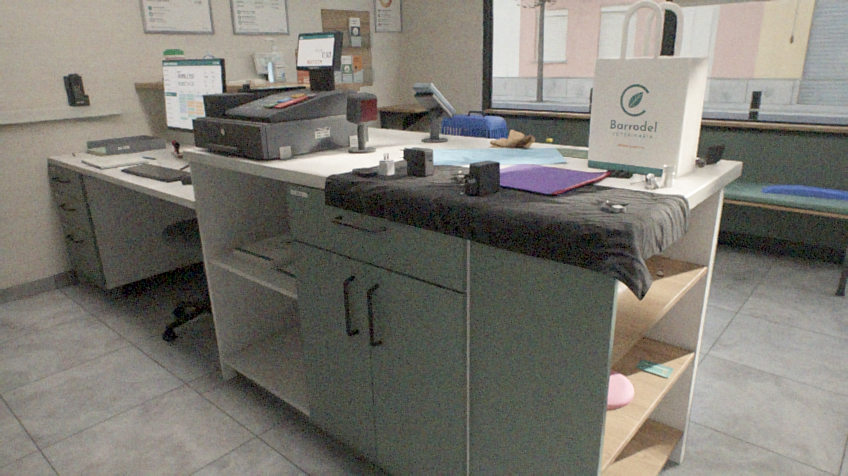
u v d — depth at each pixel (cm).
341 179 137.2
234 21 362.3
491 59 441.3
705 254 148.5
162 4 327.6
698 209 146.8
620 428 125.7
